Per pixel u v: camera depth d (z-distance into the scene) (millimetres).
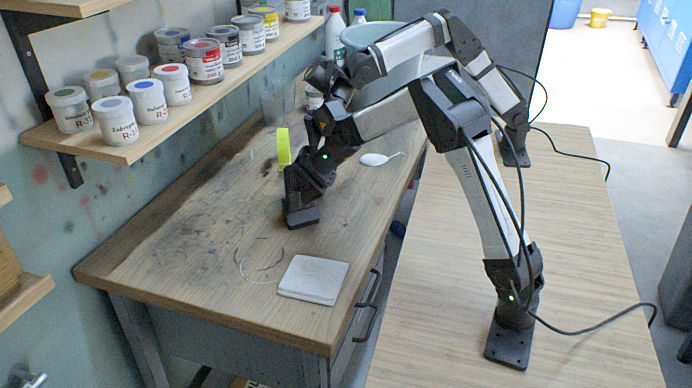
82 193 1056
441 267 991
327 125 1035
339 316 938
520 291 828
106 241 1130
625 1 5516
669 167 3048
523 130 1302
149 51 1166
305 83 1897
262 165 1399
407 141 1505
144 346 1219
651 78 4225
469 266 992
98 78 916
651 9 4717
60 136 872
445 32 1113
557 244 1045
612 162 3106
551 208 1150
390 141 1505
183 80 955
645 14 4910
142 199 1241
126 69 976
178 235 1144
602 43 5004
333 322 926
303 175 1074
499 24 3057
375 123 911
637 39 5088
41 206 966
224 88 1049
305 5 1415
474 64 1173
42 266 995
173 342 1225
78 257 1080
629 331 855
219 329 1118
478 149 769
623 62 4551
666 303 2062
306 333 906
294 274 1016
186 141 1369
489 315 887
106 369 1237
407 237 1069
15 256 915
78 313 1111
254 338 1089
